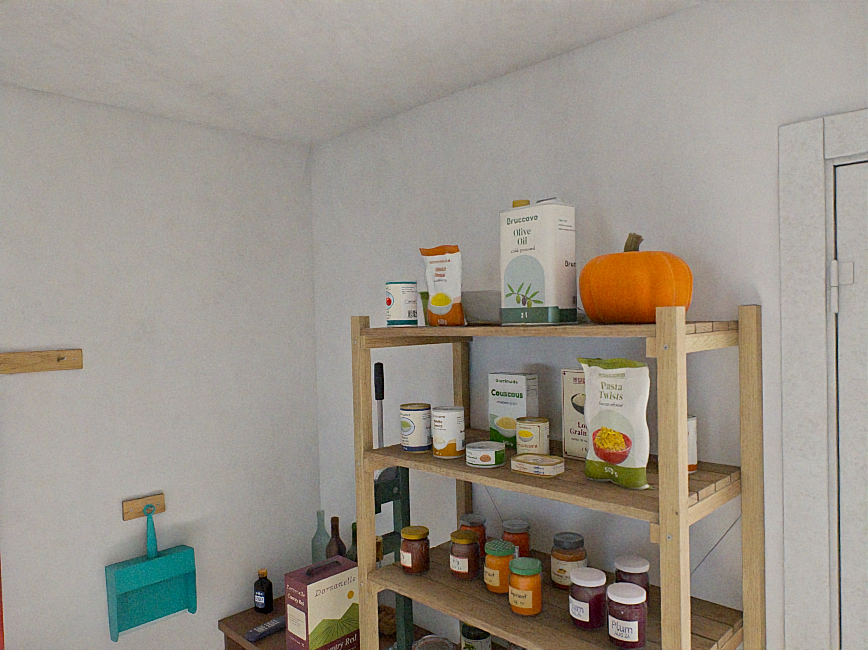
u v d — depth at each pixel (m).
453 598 1.385
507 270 1.307
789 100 1.210
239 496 2.133
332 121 2.049
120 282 1.863
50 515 1.732
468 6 1.310
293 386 2.286
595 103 1.502
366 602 1.539
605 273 1.136
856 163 1.152
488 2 1.295
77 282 1.781
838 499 1.184
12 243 1.671
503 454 1.350
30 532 1.698
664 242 1.395
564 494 1.128
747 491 1.251
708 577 1.352
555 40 1.484
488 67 1.635
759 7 1.242
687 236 1.358
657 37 1.390
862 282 1.137
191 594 1.947
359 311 2.164
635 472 1.135
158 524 1.941
